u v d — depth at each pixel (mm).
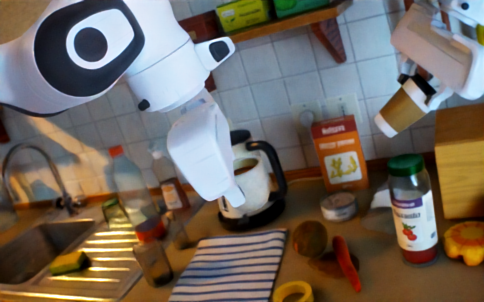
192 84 474
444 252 776
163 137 1412
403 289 726
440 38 638
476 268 707
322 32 912
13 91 453
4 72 449
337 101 1141
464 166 780
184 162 447
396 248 837
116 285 1047
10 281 1450
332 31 992
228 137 573
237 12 1000
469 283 681
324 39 944
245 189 538
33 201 1824
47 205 1782
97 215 1513
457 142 774
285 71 1163
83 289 1062
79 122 1523
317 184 1212
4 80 452
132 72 464
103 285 1065
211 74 1246
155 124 1400
